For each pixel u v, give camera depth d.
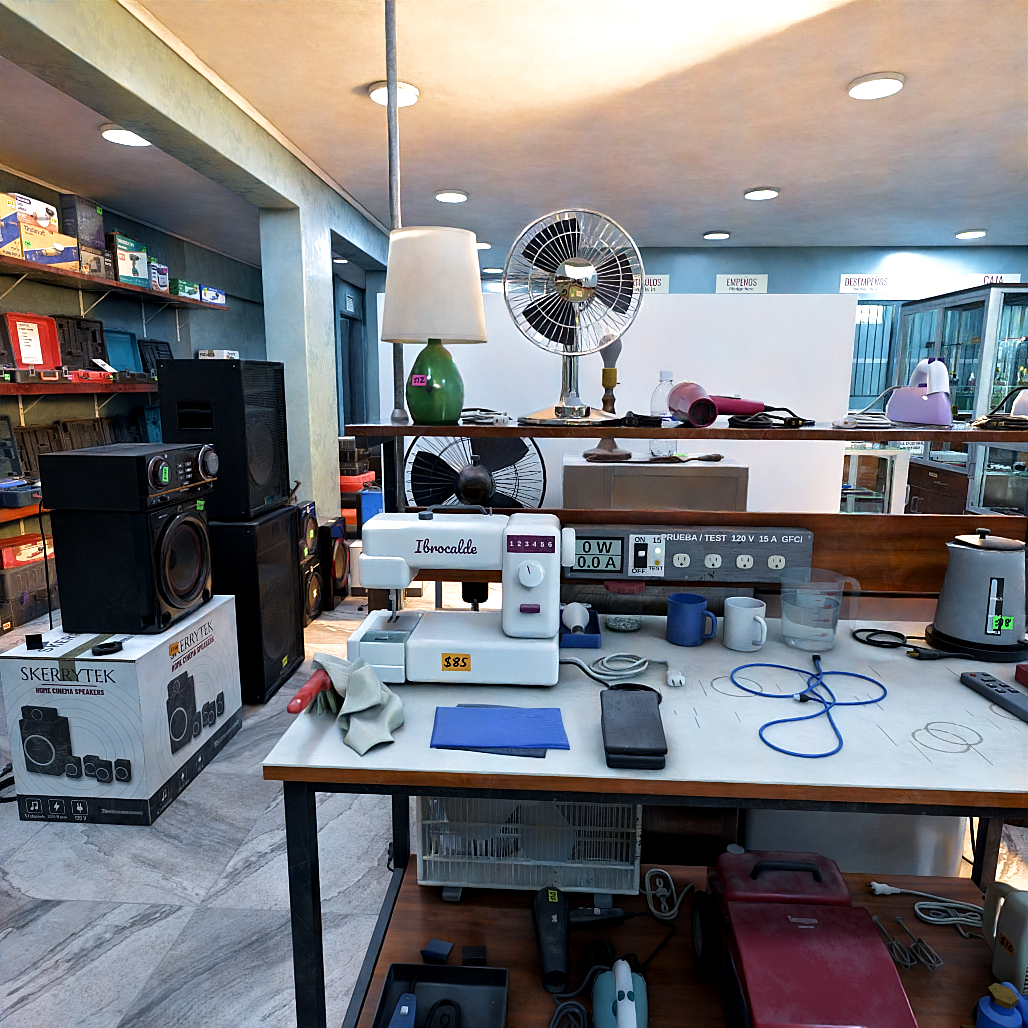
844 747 1.046
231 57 3.003
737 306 2.154
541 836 1.638
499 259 7.858
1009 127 3.762
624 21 2.686
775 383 2.190
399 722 1.094
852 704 1.183
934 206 5.427
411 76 3.179
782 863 1.332
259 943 1.652
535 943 1.493
